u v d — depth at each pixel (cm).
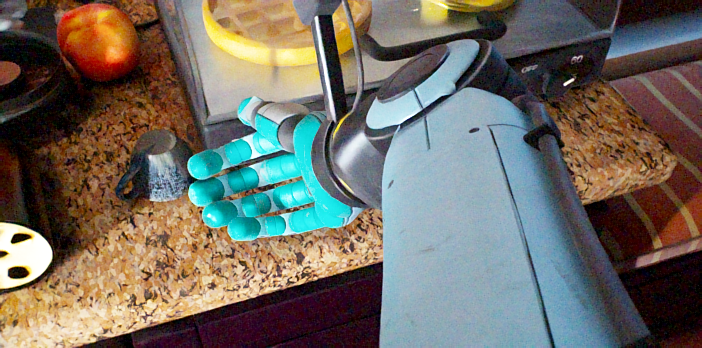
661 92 147.7
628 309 17.2
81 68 79.2
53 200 71.2
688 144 137.4
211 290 65.4
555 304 17.8
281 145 49.8
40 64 77.5
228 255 66.8
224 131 68.7
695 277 134.3
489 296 18.7
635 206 126.3
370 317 85.0
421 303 20.6
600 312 18.1
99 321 63.1
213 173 57.8
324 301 78.1
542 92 80.6
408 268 22.8
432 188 26.3
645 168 76.1
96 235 68.3
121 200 69.6
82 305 62.9
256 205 58.3
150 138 69.9
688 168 133.0
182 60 74.9
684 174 132.1
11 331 61.3
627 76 155.6
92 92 82.6
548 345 16.2
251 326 76.7
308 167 44.9
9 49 78.8
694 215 126.1
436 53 35.5
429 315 19.8
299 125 46.8
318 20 40.4
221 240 68.0
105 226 69.0
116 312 63.2
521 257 19.7
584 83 82.1
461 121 29.5
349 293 78.6
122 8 94.2
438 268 21.6
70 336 63.0
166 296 64.3
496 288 18.8
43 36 77.2
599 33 77.3
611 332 17.4
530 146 27.3
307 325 82.2
